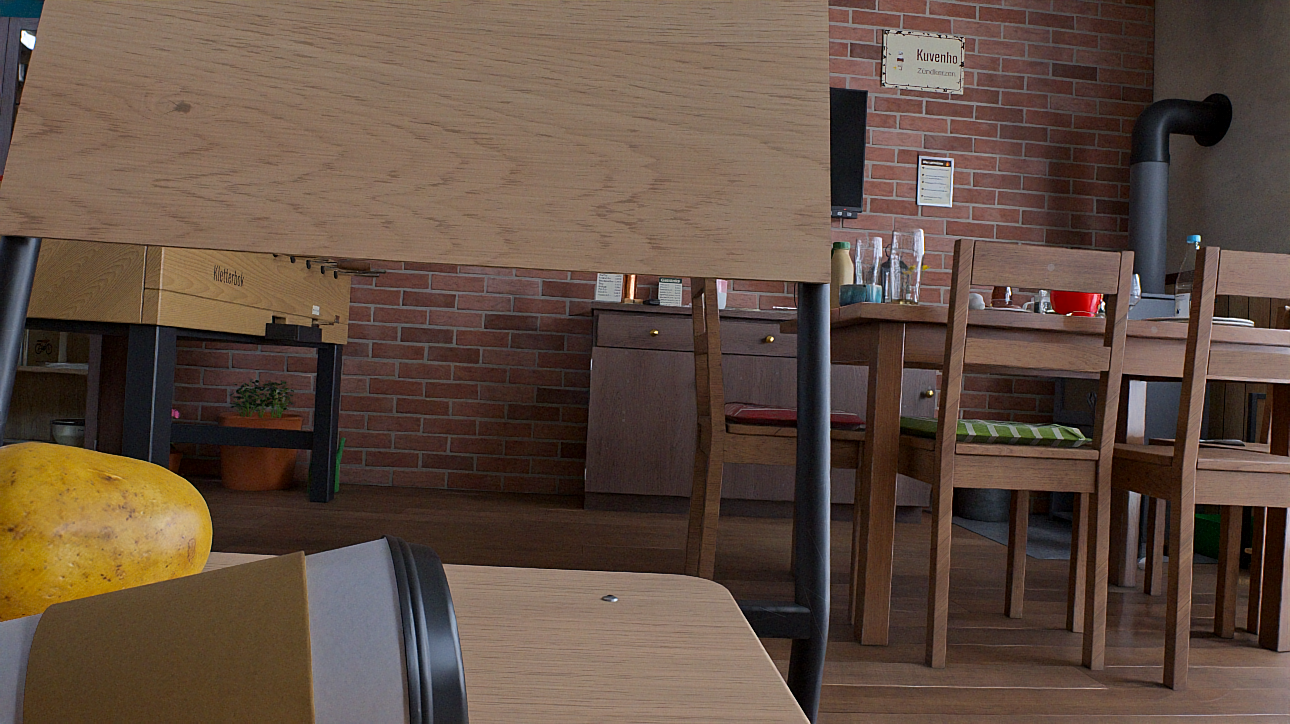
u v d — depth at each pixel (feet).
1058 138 12.819
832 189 12.345
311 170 1.608
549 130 1.658
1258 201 10.659
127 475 1.030
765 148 1.633
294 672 0.582
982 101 12.749
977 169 12.737
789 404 11.067
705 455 7.595
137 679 0.555
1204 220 11.667
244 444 10.446
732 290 12.491
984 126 12.747
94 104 1.559
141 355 6.100
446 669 0.624
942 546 5.532
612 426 10.925
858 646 5.877
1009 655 5.812
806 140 1.630
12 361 1.491
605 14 1.712
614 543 9.010
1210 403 11.370
